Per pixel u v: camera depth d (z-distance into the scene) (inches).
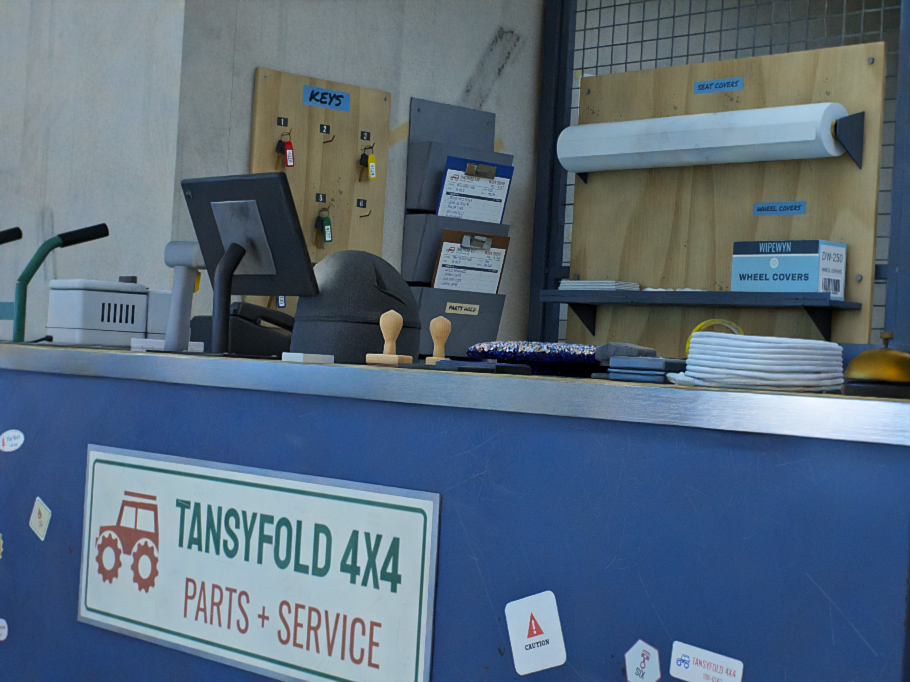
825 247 147.59
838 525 65.88
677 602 71.59
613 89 171.73
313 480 90.02
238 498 94.90
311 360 97.73
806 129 147.46
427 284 171.23
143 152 155.39
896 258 147.40
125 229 157.01
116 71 159.59
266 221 102.81
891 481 64.24
